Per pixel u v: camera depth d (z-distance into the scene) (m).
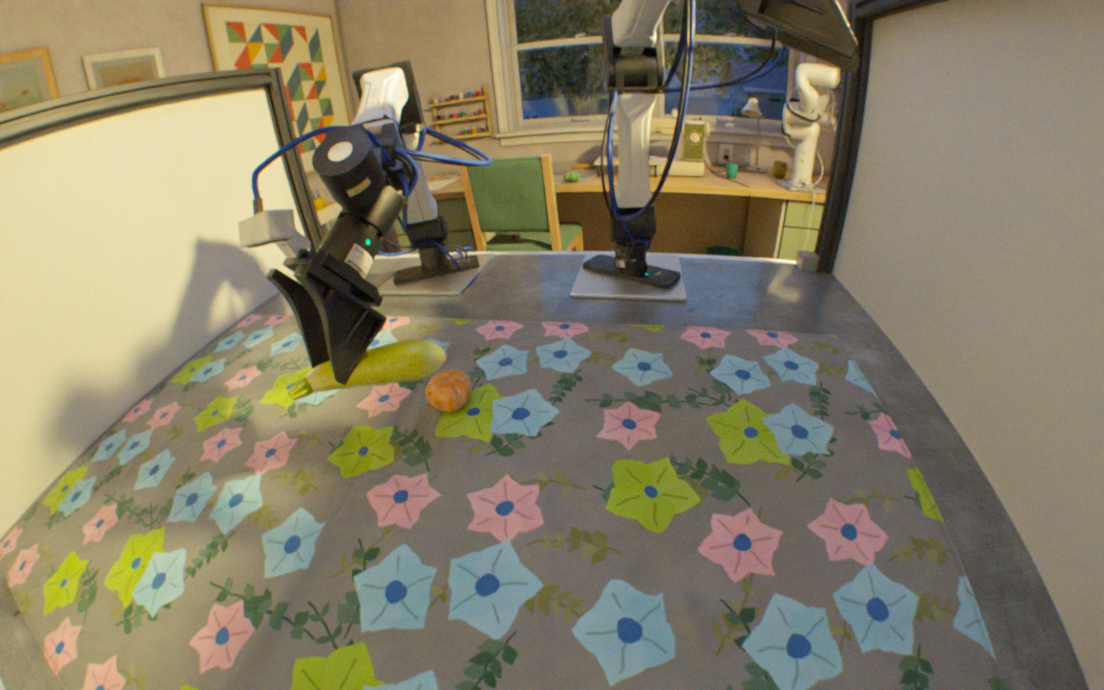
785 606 0.251
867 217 0.599
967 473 0.312
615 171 2.011
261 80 0.677
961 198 0.351
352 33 1.947
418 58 2.025
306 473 0.391
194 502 0.348
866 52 0.495
